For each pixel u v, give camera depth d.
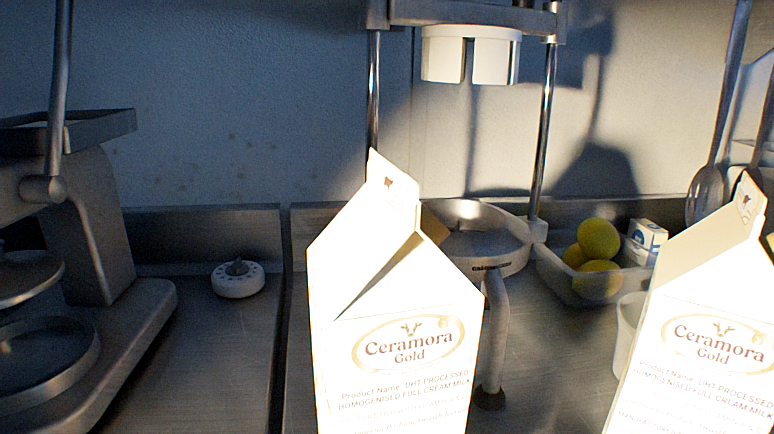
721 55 0.707
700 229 0.226
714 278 0.187
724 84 0.484
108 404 0.351
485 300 0.562
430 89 0.647
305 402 0.396
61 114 0.324
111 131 0.403
